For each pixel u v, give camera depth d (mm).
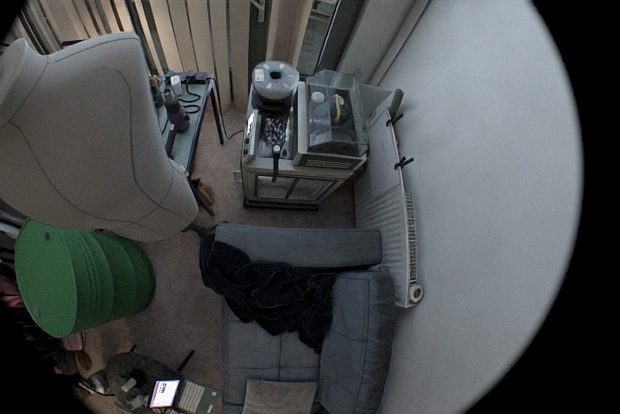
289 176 1048
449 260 690
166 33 1068
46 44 799
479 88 567
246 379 824
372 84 1507
